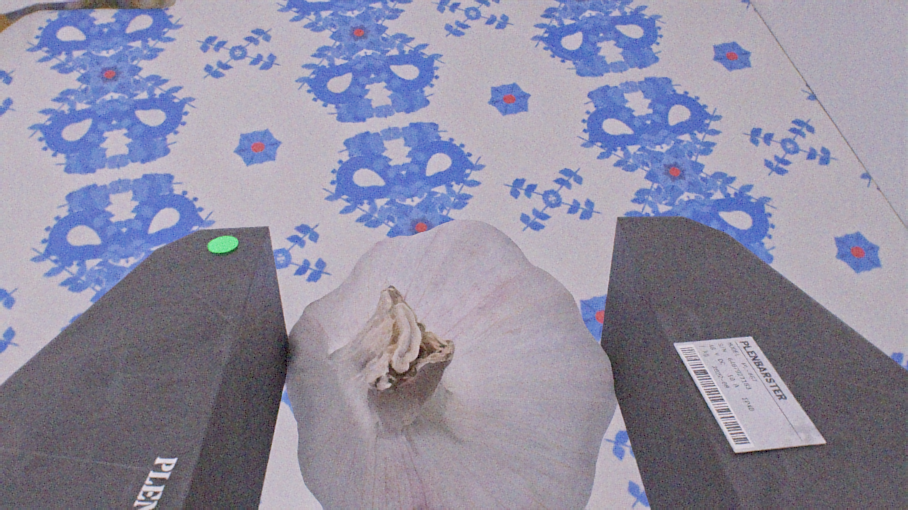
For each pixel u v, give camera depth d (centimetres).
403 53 58.1
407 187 51.8
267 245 11.0
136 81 55.3
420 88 56.4
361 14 60.0
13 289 46.5
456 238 12.1
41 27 57.6
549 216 51.2
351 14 60.0
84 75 55.4
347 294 11.9
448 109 55.5
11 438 7.8
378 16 60.0
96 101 54.2
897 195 52.3
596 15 61.4
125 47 57.0
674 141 55.1
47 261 47.5
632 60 59.0
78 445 7.7
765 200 52.8
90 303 46.2
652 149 54.6
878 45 51.0
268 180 51.5
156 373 8.6
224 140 53.0
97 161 51.6
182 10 59.2
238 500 9.0
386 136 54.0
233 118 54.1
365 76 56.7
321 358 11.2
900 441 7.7
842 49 54.2
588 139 54.8
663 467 9.4
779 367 8.6
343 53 57.8
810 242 51.2
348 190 51.4
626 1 62.4
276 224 49.8
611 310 11.9
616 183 52.9
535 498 10.6
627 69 58.5
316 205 50.7
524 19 60.7
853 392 8.3
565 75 57.8
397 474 10.6
